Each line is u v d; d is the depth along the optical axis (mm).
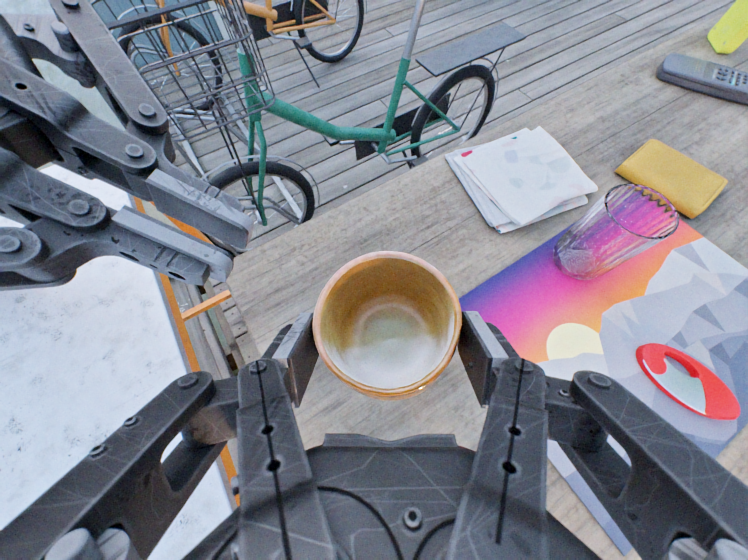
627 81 509
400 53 2067
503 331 319
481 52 1066
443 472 56
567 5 2327
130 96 105
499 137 454
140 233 97
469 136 1519
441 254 365
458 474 56
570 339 314
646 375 297
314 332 116
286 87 1916
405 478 55
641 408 69
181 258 103
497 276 348
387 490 53
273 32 1675
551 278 346
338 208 398
